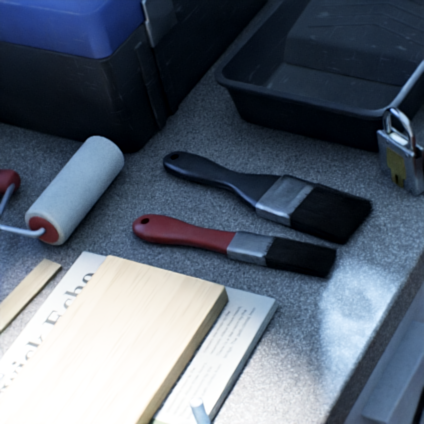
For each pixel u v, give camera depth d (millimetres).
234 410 857
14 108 1168
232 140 1103
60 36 1037
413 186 982
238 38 1234
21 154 1157
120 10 1031
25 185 1118
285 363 881
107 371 873
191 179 1059
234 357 881
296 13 1182
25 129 1189
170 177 1080
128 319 910
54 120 1144
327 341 889
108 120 1093
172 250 1003
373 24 1144
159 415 853
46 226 1019
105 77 1047
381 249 951
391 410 1001
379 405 1008
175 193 1061
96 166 1055
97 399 854
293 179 1017
